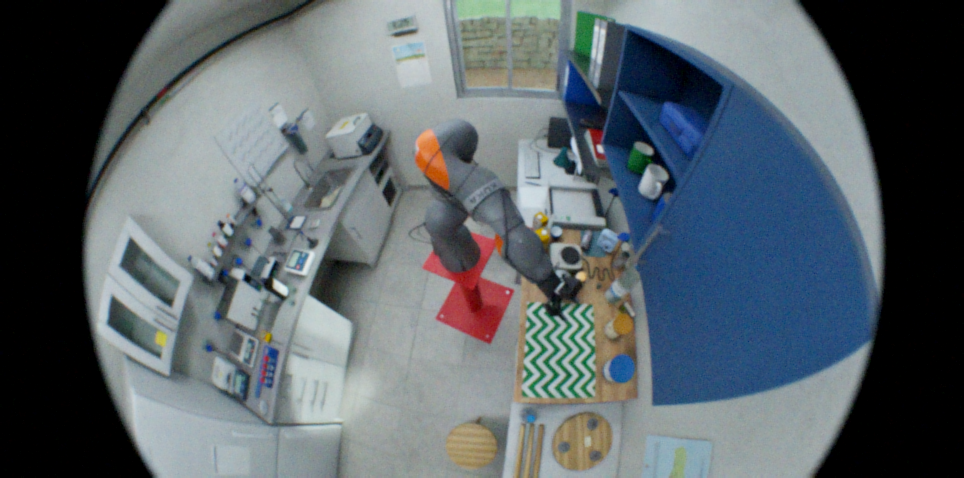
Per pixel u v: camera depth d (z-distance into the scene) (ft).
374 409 5.461
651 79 1.947
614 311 3.674
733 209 0.805
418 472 4.486
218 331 3.257
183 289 2.026
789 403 0.445
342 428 5.081
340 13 3.763
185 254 2.465
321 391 4.591
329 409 4.739
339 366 5.473
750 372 0.544
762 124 0.489
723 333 0.810
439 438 5.042
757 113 0.499
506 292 7.100
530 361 3.396
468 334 6.529
